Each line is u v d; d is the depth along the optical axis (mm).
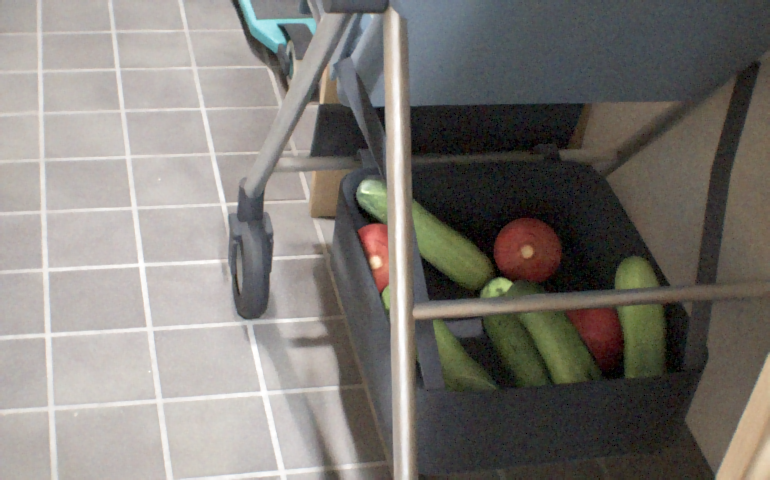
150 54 1919
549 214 1389
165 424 1328
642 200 1510
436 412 1058
